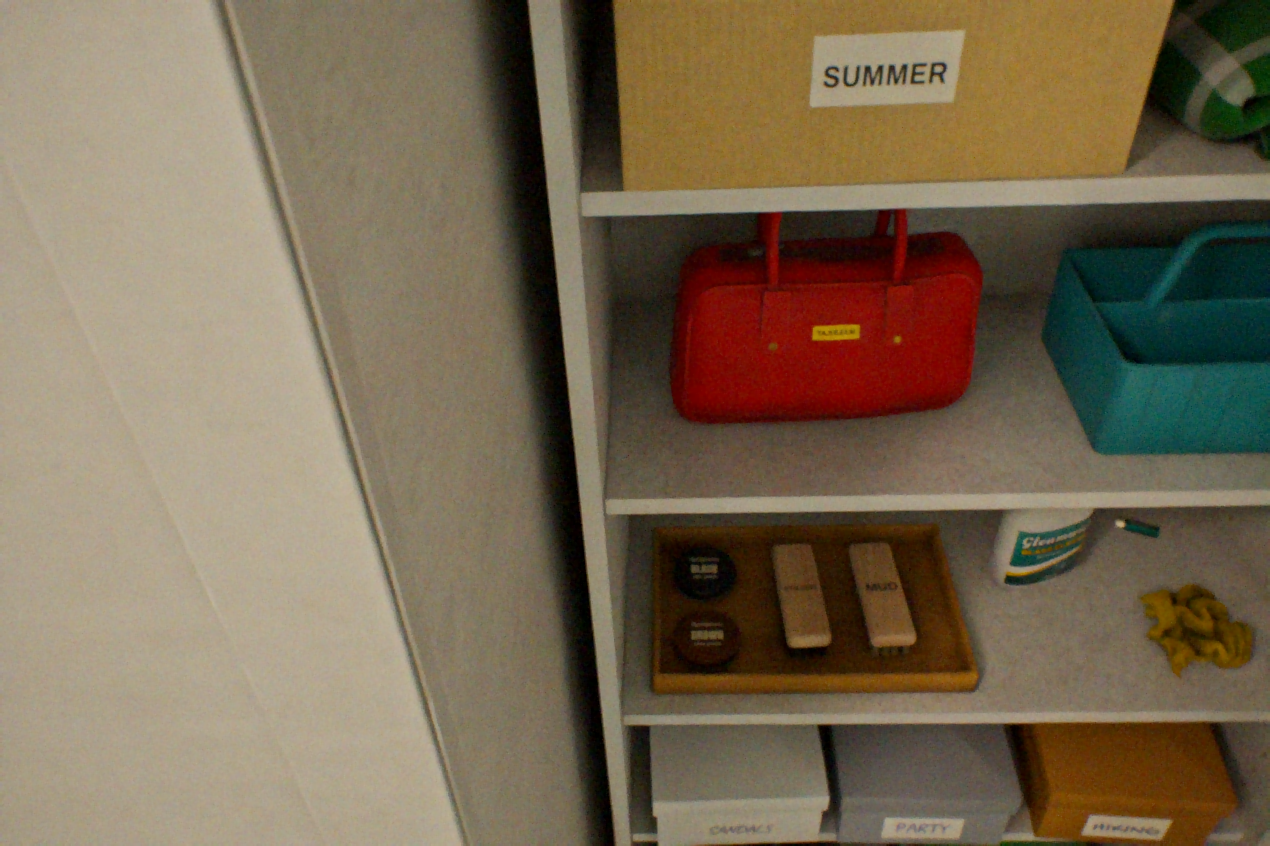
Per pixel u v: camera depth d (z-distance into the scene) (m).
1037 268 1.072
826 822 1.259
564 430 1.073
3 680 0.482
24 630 0.457
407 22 0.458
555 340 1.006
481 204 0.628
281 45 0.308
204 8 0.270
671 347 0.942
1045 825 1.213
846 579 1.213
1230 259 0.971
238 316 0.334
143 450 0.374
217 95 0.286
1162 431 0.879
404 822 0.544
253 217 0.311
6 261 0.332
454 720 0.529
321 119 0.343
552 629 0.942
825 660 1.129
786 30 0.624
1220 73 0.681
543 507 0.894
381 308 0.409
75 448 0.385
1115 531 1.261
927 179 0.688
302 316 0.334
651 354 1.038
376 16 0.409
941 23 0.622
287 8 0.314
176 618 0.449
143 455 0.386
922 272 0.861
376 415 0.400
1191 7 0.746
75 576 0.432
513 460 0.734
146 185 0.304
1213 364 0.833
